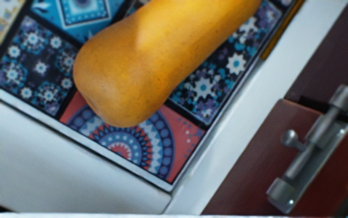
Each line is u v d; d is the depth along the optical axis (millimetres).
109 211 342
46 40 288
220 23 269
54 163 317
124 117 266
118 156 333
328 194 263
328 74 312
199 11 261
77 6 287
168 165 343
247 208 317
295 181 287
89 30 294
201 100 333
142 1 297
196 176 353
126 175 336
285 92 350
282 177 299
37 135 307
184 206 359
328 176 269
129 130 325
